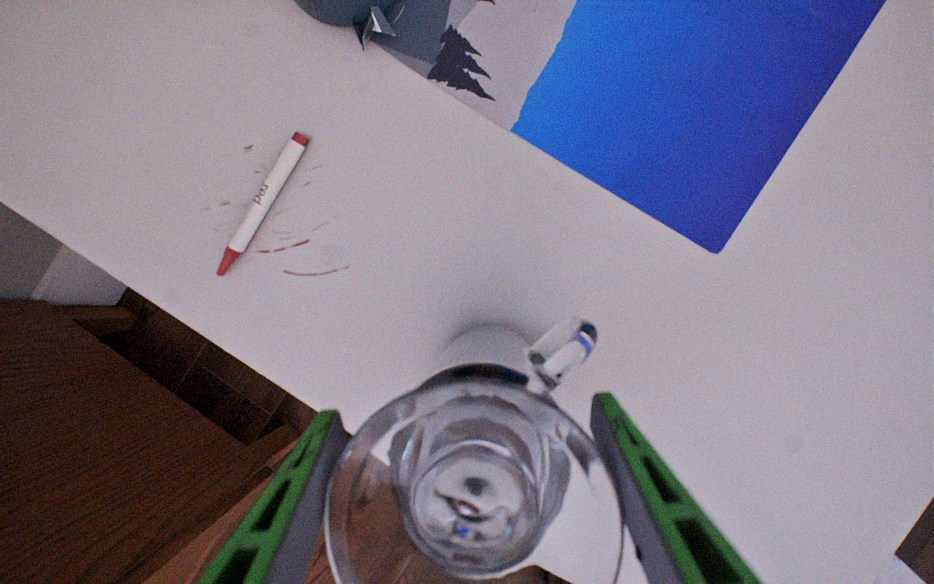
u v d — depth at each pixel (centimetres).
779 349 21.0
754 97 20.8
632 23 21.0
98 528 39.7
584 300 21.5
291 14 22.2
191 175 22.7
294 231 22.4
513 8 21.4
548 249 21.6
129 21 22.8
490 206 21.8
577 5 21.2
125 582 37.5
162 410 57.6
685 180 21.1
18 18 23.1
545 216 21.6
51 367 52.8
